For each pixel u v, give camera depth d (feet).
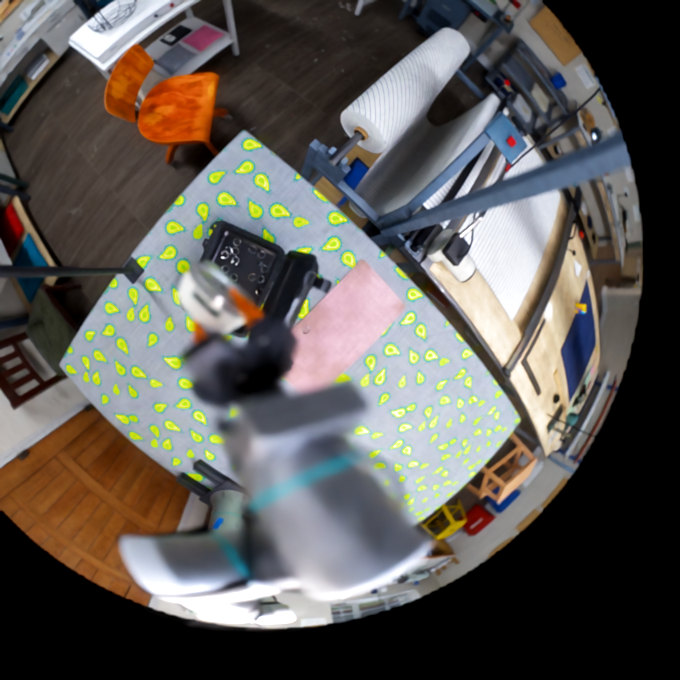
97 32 3.055
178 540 0.456
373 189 4.841
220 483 2.647
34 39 3.852
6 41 3.292
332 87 5.908
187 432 2.789
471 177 2.888
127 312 2.837
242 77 5.920
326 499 0.436
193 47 5.226
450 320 5.069
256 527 0.578
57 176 5.860
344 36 5.972
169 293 2.844
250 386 0.802
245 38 5.969
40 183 5.858
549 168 0.741
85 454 3.637
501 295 2.846
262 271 2.813
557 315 2.845
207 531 0.576
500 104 2.851
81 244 5.796
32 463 2.271
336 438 0.597
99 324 2.832
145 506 3.529
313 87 5.907
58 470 2.704
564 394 2.775
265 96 5.898
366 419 2.791
